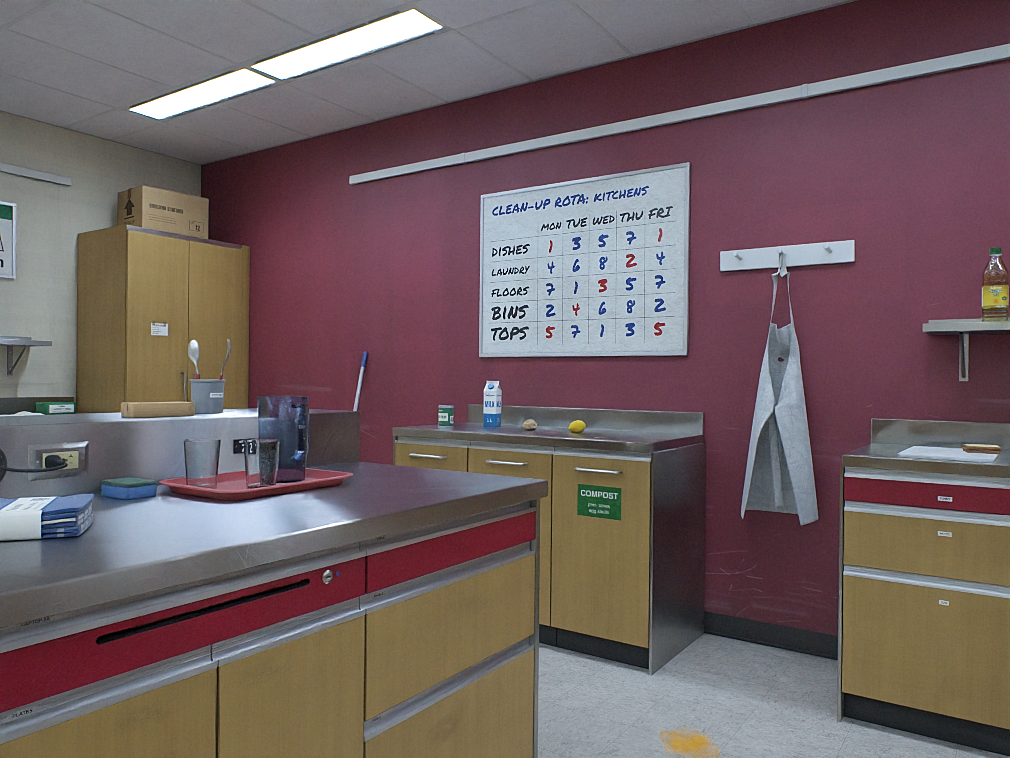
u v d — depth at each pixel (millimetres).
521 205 4021
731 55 3402
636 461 2986
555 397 3910
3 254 4540
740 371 3371
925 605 2419
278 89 4142
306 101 4319
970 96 2883
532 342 3977
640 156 3649
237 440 1840
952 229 2914
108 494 1501
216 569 1067
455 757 1568
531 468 3262
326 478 1652
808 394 3208
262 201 5247
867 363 3080
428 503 1469
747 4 3154
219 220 5521
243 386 5273
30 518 1103
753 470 3312
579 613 3126
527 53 3651
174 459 1704
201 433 1761
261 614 1158
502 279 4088
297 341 5034
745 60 3366
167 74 3952
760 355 3322
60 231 4821
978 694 2336
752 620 3332
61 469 1496
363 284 4693
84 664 937
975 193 2872
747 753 2339
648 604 2954
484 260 4156
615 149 3724
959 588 2366
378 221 4624
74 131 4887
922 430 2947
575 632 3196
